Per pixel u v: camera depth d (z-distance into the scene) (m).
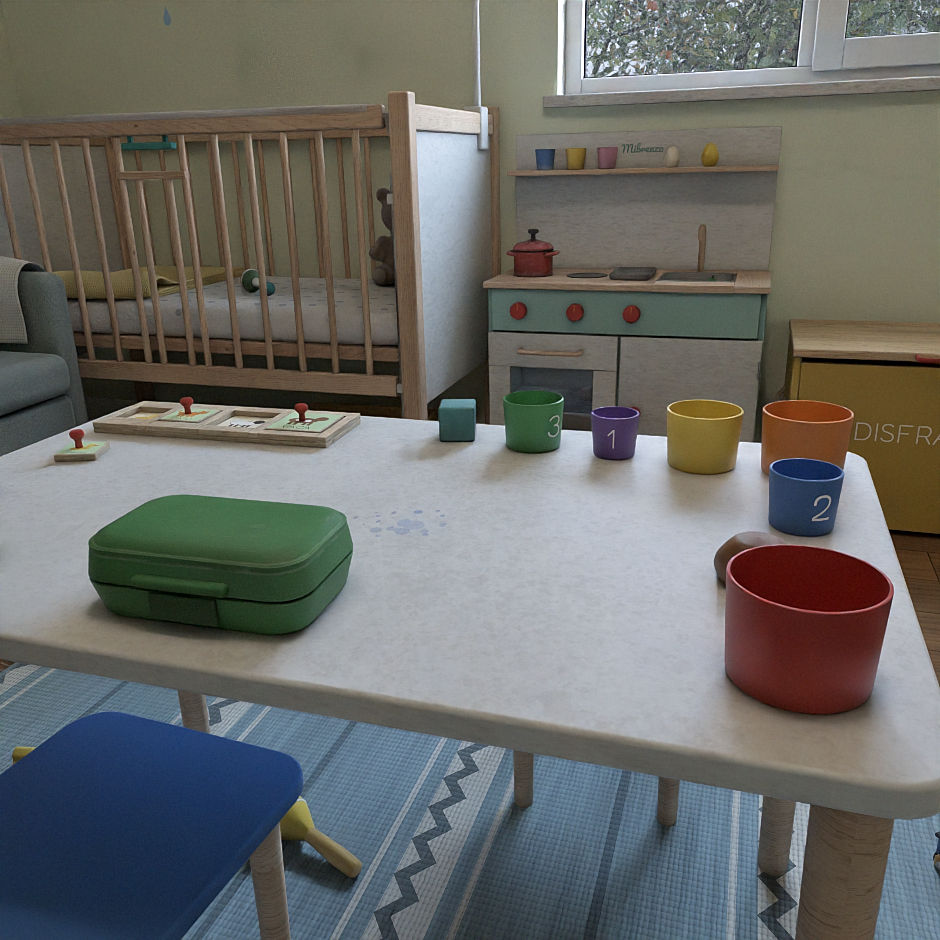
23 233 2.379
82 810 0.767
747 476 0.855
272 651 0.567
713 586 0.639
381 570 0.675
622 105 2.227
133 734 0.867
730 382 2.060
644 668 0.538
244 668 0.548
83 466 0.928
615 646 0.563
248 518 0.624
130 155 2.691
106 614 0.619
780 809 1.022
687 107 2.184
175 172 1.934
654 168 2.146
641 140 2.221
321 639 0.579
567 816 1.156
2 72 2.676
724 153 2.174
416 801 1.189
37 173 2.409
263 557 0.567
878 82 2.013
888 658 0.544
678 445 0.864
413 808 1.176
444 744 1.304
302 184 2.554
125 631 0.596
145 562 0.586
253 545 0.579
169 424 1.025
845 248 2.180
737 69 2.225
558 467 0.892
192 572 0.577
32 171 2.053
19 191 2.356
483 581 0.654
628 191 2.270
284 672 0.543
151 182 2.700
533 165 2.321
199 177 2.646
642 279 2.105
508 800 1.187
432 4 2.286
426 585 0.650
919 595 1.719
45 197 2.442
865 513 0.762
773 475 0.720
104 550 0.593
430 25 2.304
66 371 1.991
